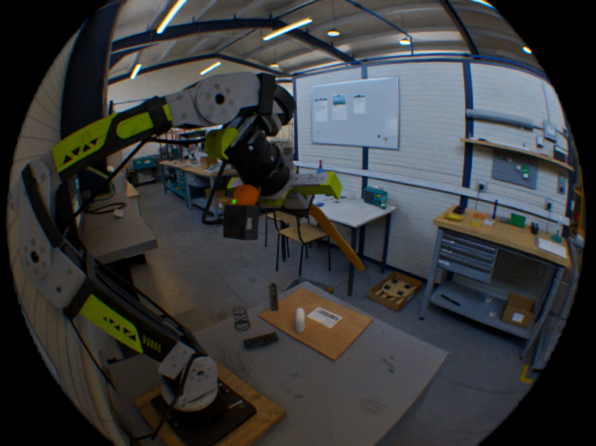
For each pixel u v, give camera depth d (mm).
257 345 554
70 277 178
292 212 434
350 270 2339
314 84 2984
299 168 3573
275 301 662
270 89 288
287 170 365
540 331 1395
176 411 298
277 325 615
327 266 2987
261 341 547
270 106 297
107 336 944
